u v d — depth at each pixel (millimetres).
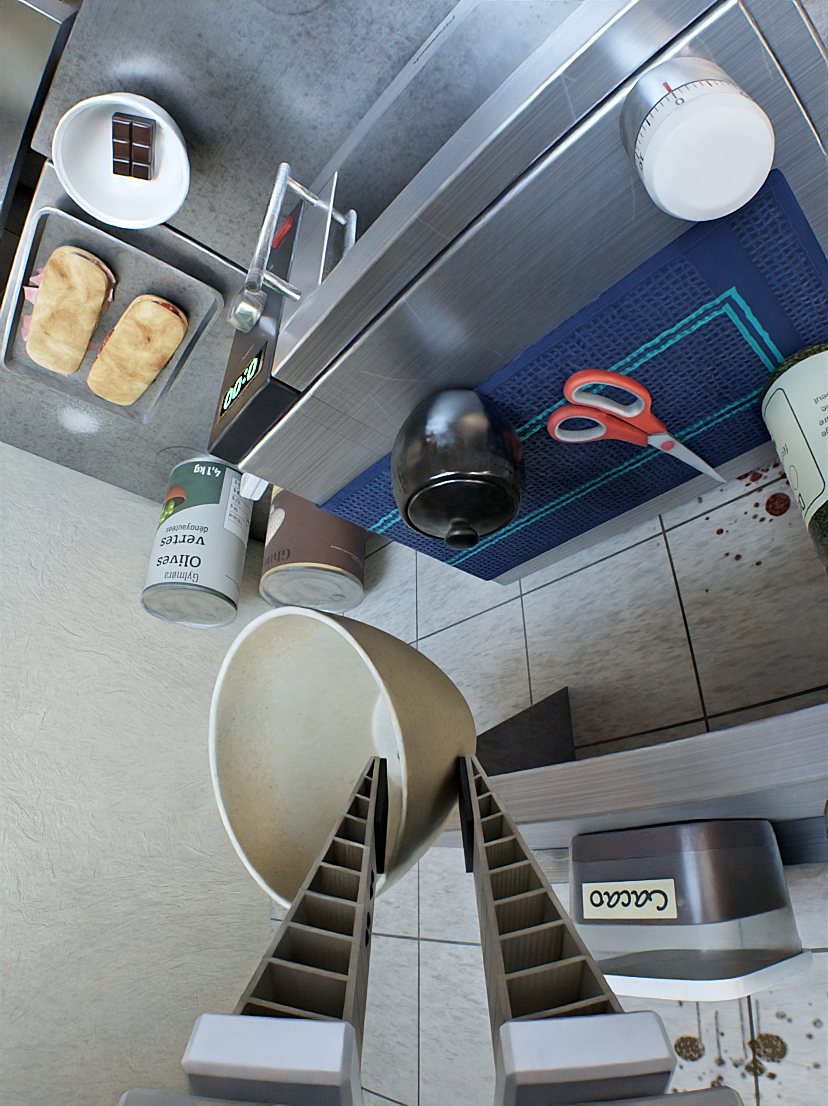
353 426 480
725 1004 406
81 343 725
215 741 219
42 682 860
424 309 380
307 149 552
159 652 1005
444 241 338
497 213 319
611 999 93
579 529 604
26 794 784
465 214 322
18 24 424
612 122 270
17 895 722
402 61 478
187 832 914
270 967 106
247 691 226
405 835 154
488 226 327
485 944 121
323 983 103
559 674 660
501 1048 85
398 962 693
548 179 300
